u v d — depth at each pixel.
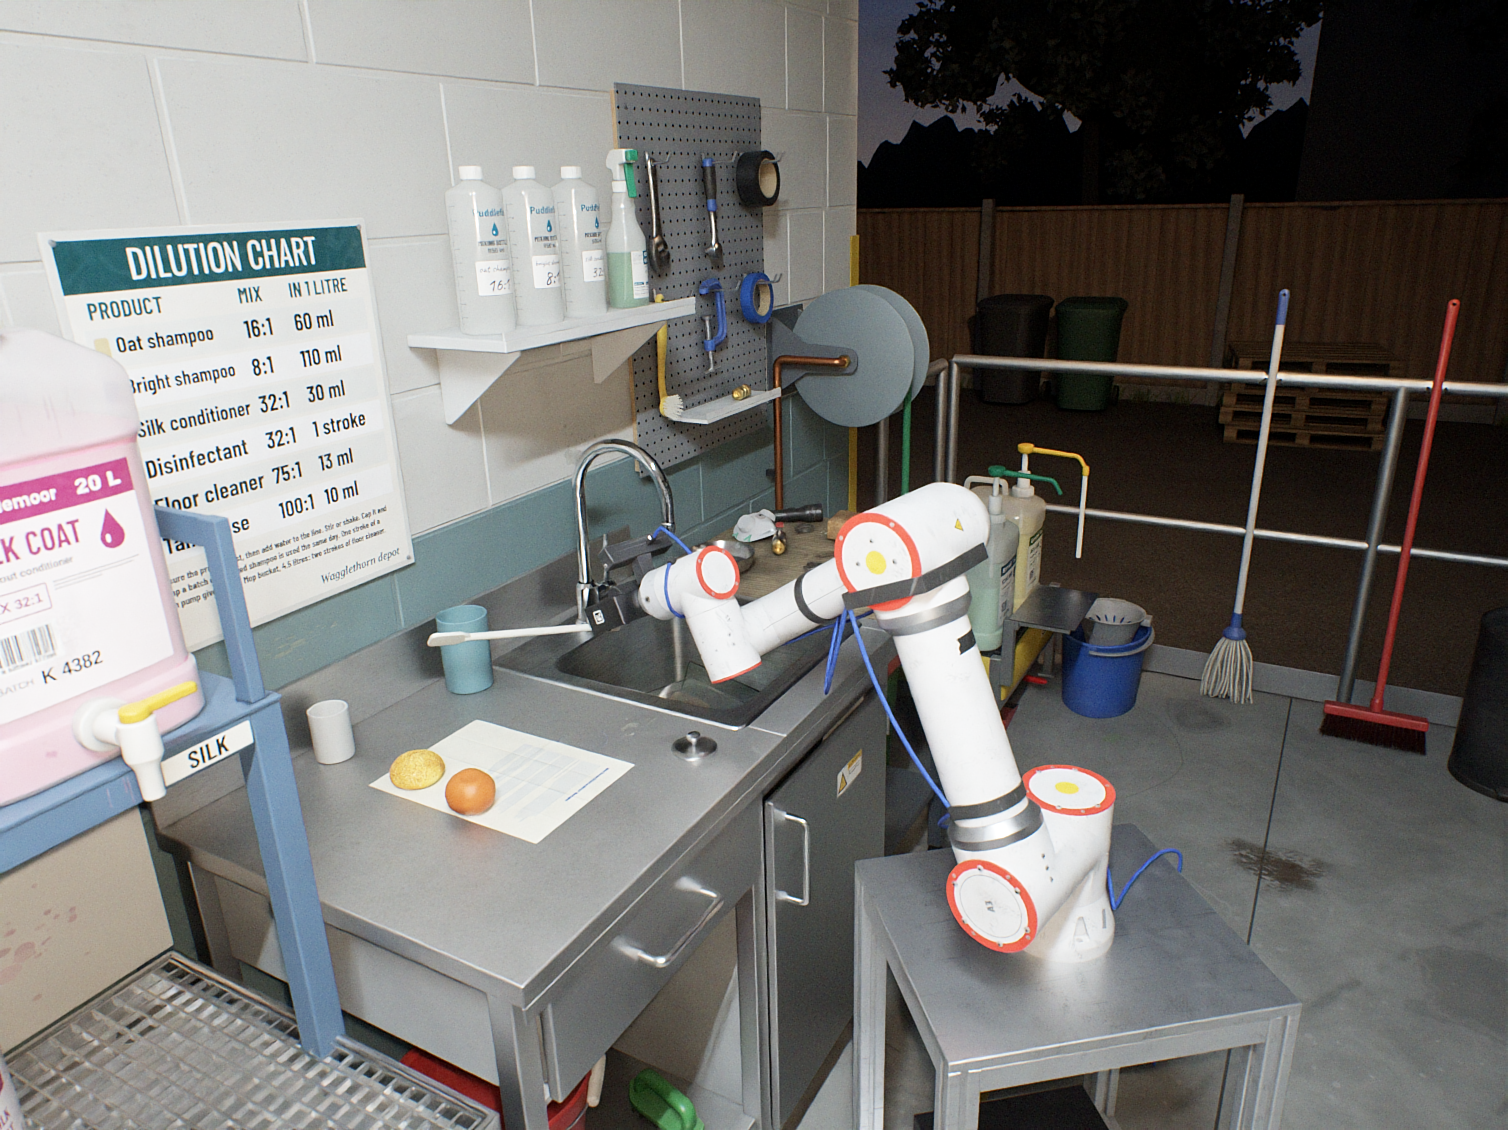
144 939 1.324
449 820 1.361
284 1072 1.163
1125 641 3.431
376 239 1.534
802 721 1.592
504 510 1.853
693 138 2.146
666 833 1.322
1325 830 2.789
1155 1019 1.262
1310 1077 2.037
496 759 1.502
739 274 2.381
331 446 1.506
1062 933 1.349
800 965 1.757
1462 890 2.550
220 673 1.415
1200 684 3.593
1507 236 9.008
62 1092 1.196
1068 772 1.387
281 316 1.406
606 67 1.917
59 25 1.137
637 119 1.978
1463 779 2.974
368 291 1.522
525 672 1.762
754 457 2.621
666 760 1.489
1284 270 9.871
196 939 1.410
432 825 1.352
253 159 1.349
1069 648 3.368
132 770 0.944
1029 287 11.044
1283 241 9.802
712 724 1.585
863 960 1.583
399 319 1.589
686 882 1.363
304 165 1.413
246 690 1.046
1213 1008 1.277
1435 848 2.707
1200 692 3.517
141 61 1.214
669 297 2.154
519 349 1.537
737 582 1.524
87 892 1.251
